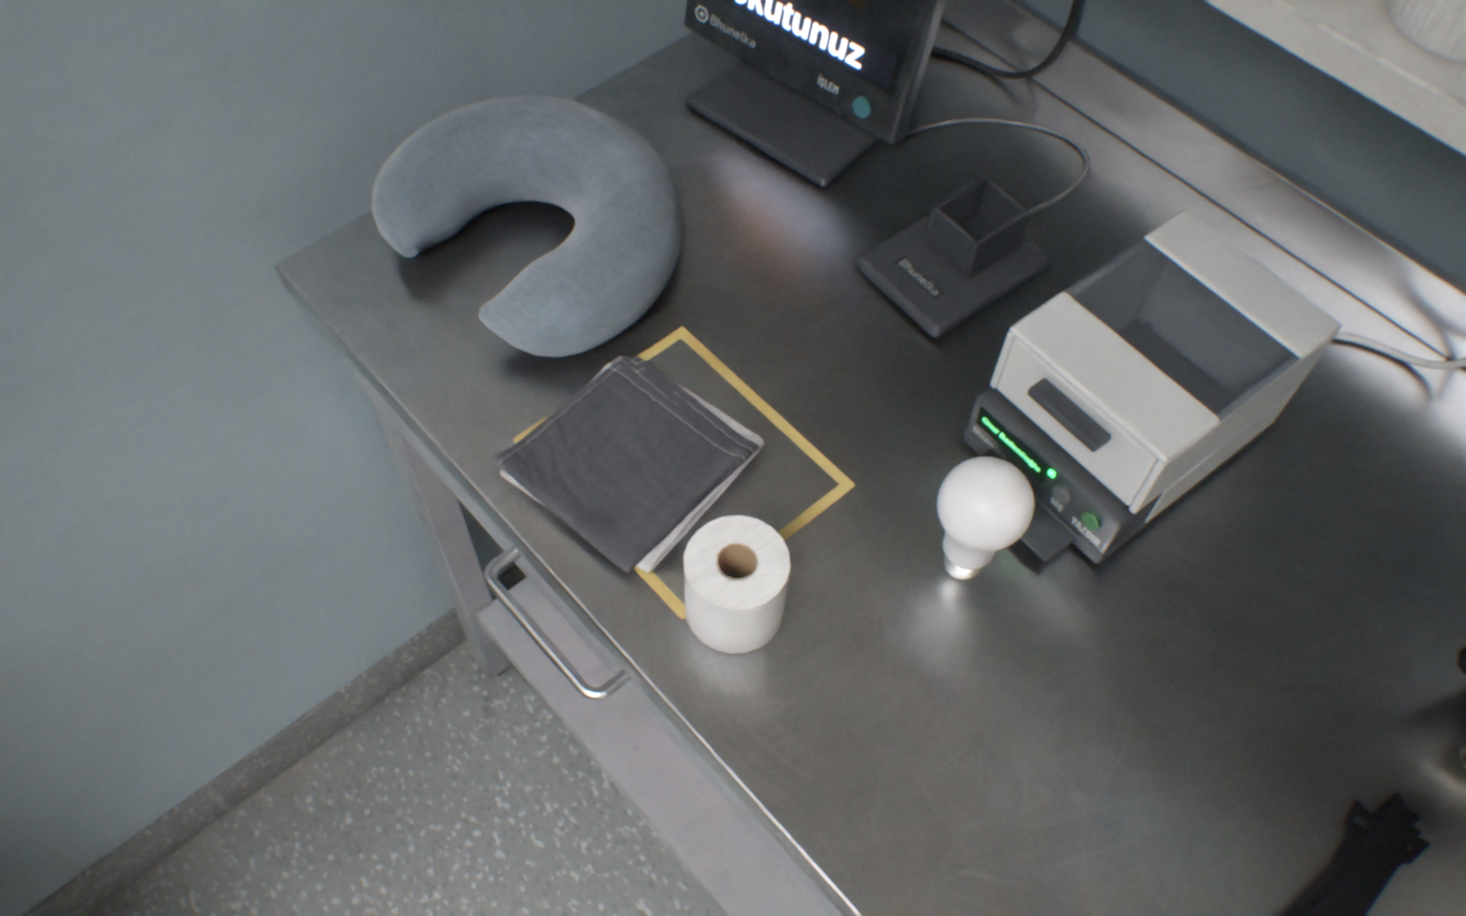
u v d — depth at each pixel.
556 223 1.023
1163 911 0.726
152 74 0.854
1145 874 0.738
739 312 0.972
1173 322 0.922
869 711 0.793
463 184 0.964
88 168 0.869
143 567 1.193
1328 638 0.823
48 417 0.993
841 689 0.801
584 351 0.950
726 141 1.077
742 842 1.397
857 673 0.807
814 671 0.807
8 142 0.817
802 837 0.748
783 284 0.988
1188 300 0.897
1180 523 0.870
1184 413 0.763
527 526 0.865
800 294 0.983
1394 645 0.820
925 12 0.920
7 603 1.101
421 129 0.979
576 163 0.957
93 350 0.979
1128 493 0.792
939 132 1.085
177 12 0.836
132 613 1.229
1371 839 0.744
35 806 1.335
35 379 0.959
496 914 1.562
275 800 1.639
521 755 1.675
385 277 0.990
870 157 1.068
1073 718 0.791
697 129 1.085
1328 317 0.805
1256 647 0.819
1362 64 0.563
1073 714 0.792
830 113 1.080
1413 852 0.740
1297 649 0.818
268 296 1.067
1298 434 0.912
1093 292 0.842
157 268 0.967
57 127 0.833
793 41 1.015
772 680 0.804
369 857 1.600
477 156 0.966
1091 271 0.998
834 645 0.818
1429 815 0.758
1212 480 0.890
